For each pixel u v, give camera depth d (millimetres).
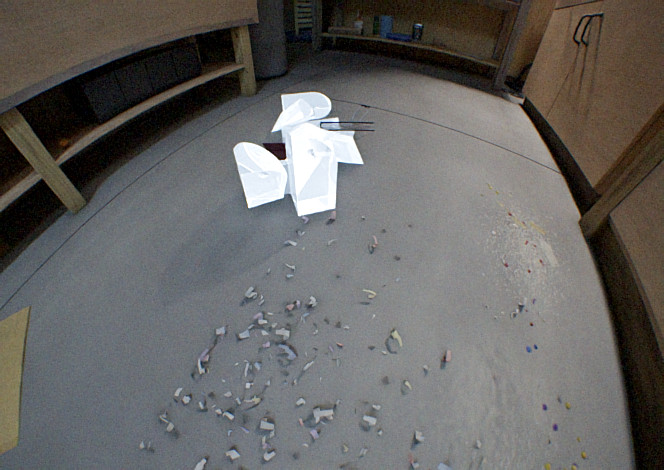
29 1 226
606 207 400
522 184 618
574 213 536
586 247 447
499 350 317
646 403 181
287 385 305
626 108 359
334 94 1067
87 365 290
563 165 721
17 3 211
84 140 513
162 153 743
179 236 488
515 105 1242
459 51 1621
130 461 208
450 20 1636
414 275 422
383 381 306
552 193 597
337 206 541
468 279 411
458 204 548
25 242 476
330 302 392
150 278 416
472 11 1474
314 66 1543
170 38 580
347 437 257
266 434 259
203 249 465
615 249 368
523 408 249
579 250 442
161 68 686
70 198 521
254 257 452
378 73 1422
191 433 250
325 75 1340
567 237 472
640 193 297
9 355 264
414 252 456
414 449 239
